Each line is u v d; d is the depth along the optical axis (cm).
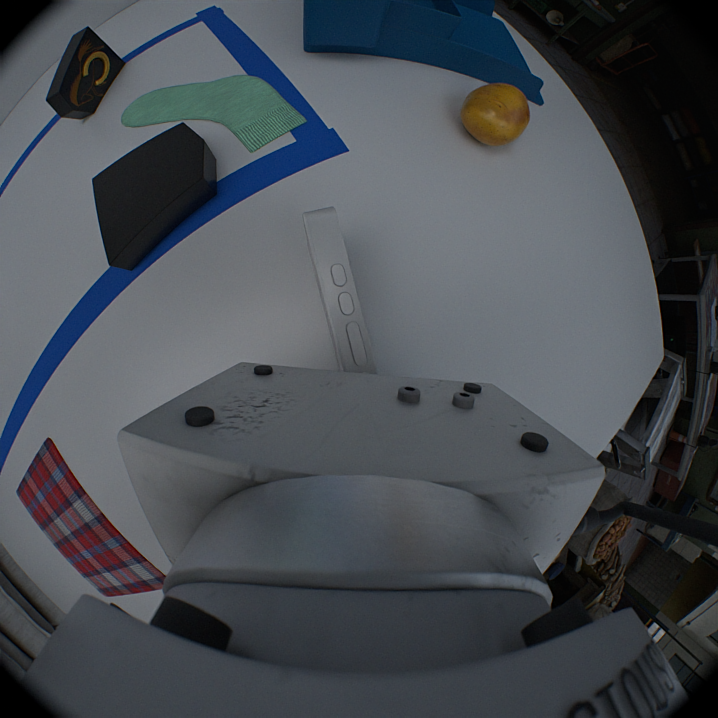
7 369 12.8
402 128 17.8
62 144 10.1
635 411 154.3
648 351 28.6
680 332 99.7
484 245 20.6
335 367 20.1
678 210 147.5
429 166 18.7
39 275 13.1
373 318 20.0
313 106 16.2
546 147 20.1
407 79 16.7
